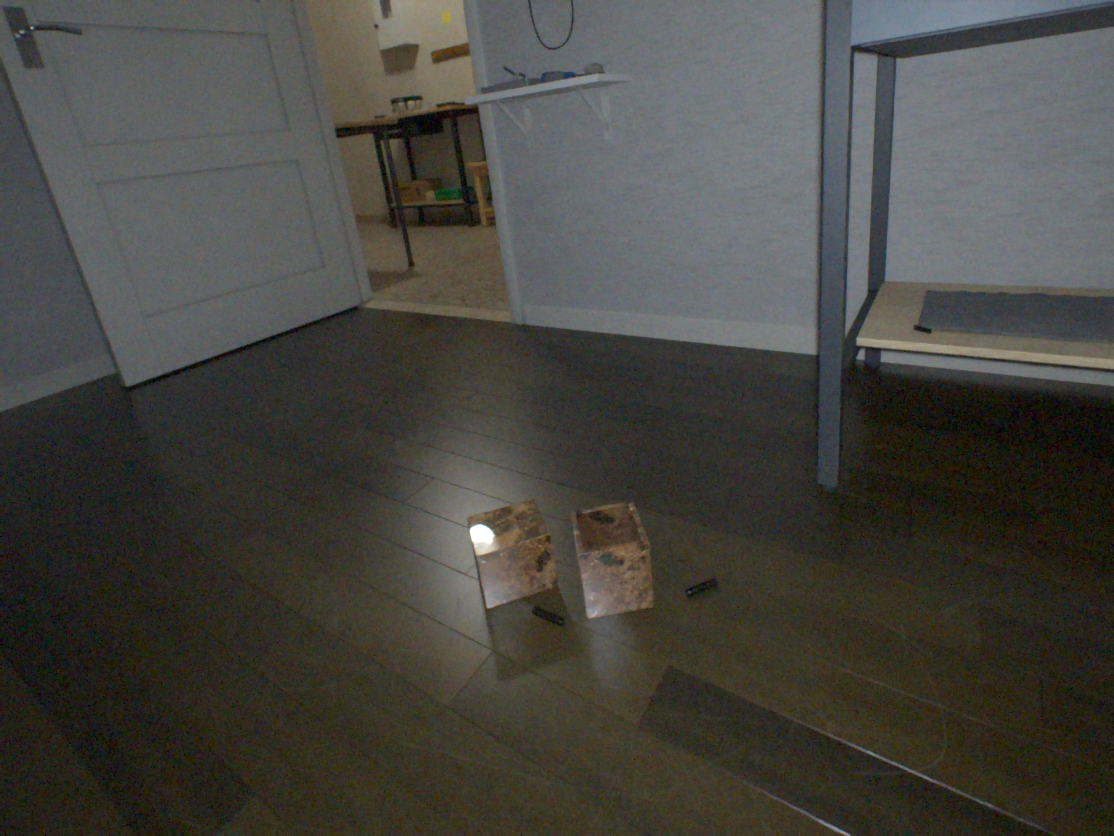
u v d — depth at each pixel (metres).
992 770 0.529
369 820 0.552
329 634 0.774
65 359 1.870
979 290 1.140
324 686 0.698
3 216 1.724
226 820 0.567
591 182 1.638
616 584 0.734
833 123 0.759
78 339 1.894
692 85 1.399
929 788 0.521
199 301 1.954
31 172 1.768
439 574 0.857
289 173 2.163
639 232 1.604
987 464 0.948
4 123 1.710
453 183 4.753
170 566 0.950
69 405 1.726
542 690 0.659
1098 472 0.897
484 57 1.695
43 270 1.808
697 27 1.351
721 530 0.875
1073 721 0.560
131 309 1.788
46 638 0.829
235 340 2.046
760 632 0.697
